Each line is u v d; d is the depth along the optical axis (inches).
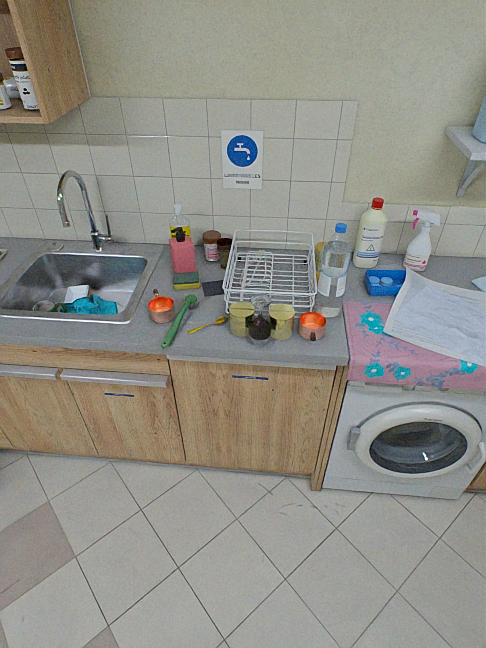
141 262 66.57
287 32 48.84
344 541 67.03
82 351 55.12
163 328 53.01
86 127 58.02
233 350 49.98
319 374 53.56
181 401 60.17
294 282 60.47
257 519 69.81
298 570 63.87
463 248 64.51
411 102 52.34
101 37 51.00
